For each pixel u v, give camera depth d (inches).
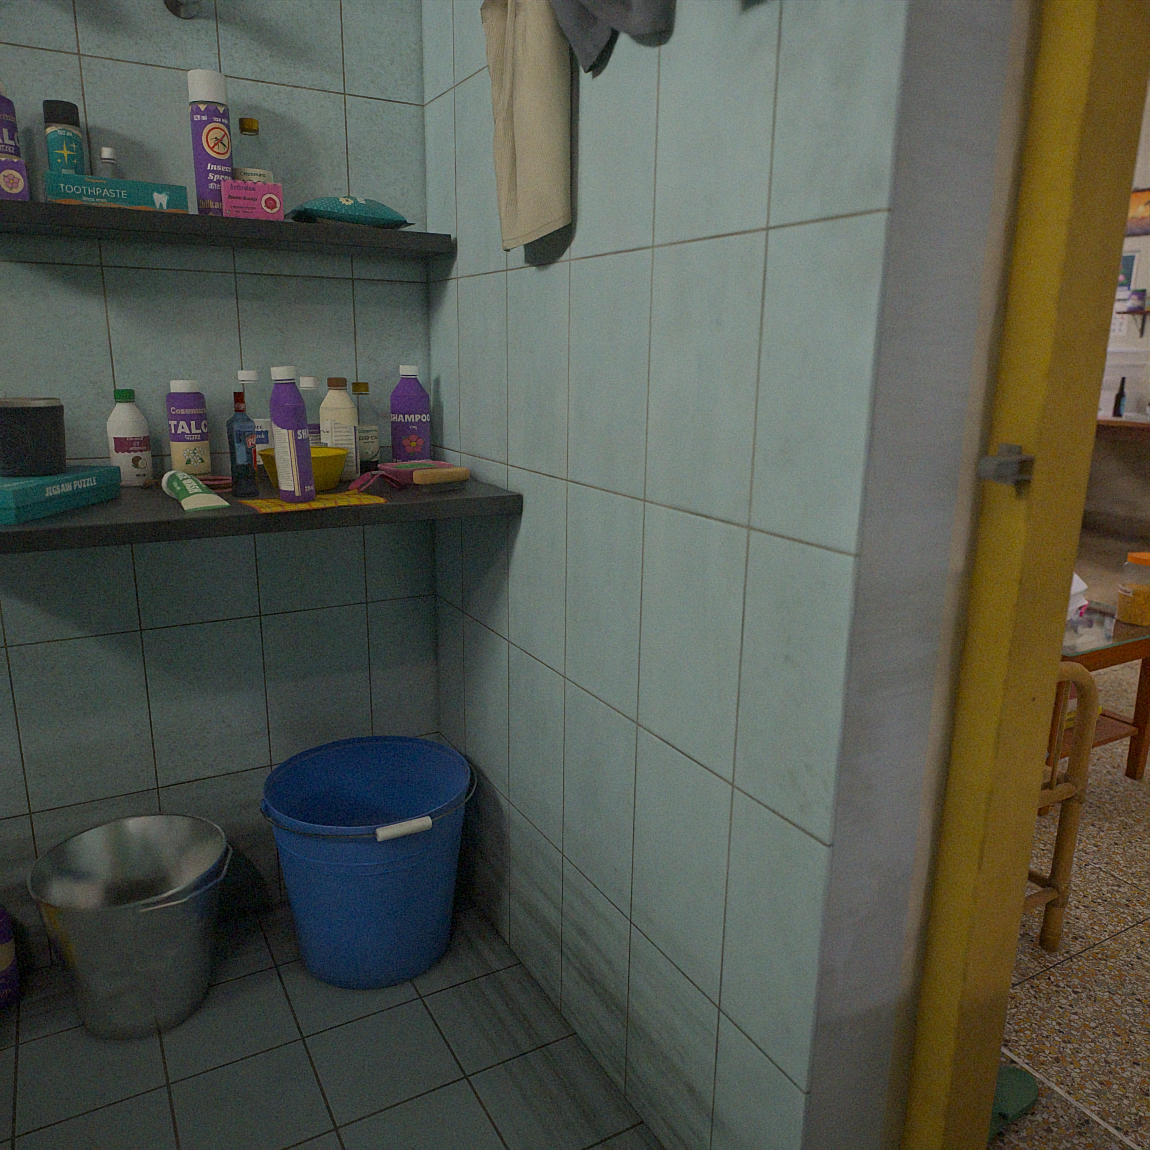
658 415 42.93
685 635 42.95
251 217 55.20
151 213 51.90
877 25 29.74
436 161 62.74
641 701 47.01
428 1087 53.93
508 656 61.15
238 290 60.41
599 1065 55.77
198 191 55.79
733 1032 43.02
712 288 38.48
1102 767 97.40
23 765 60.32
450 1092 53.59
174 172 57.12
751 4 34.65
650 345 42.88
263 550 64.93
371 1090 53.66
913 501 34.04
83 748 61.91
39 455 48.43
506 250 50.26
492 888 68.35
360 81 61.27
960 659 37.55
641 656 46.54
